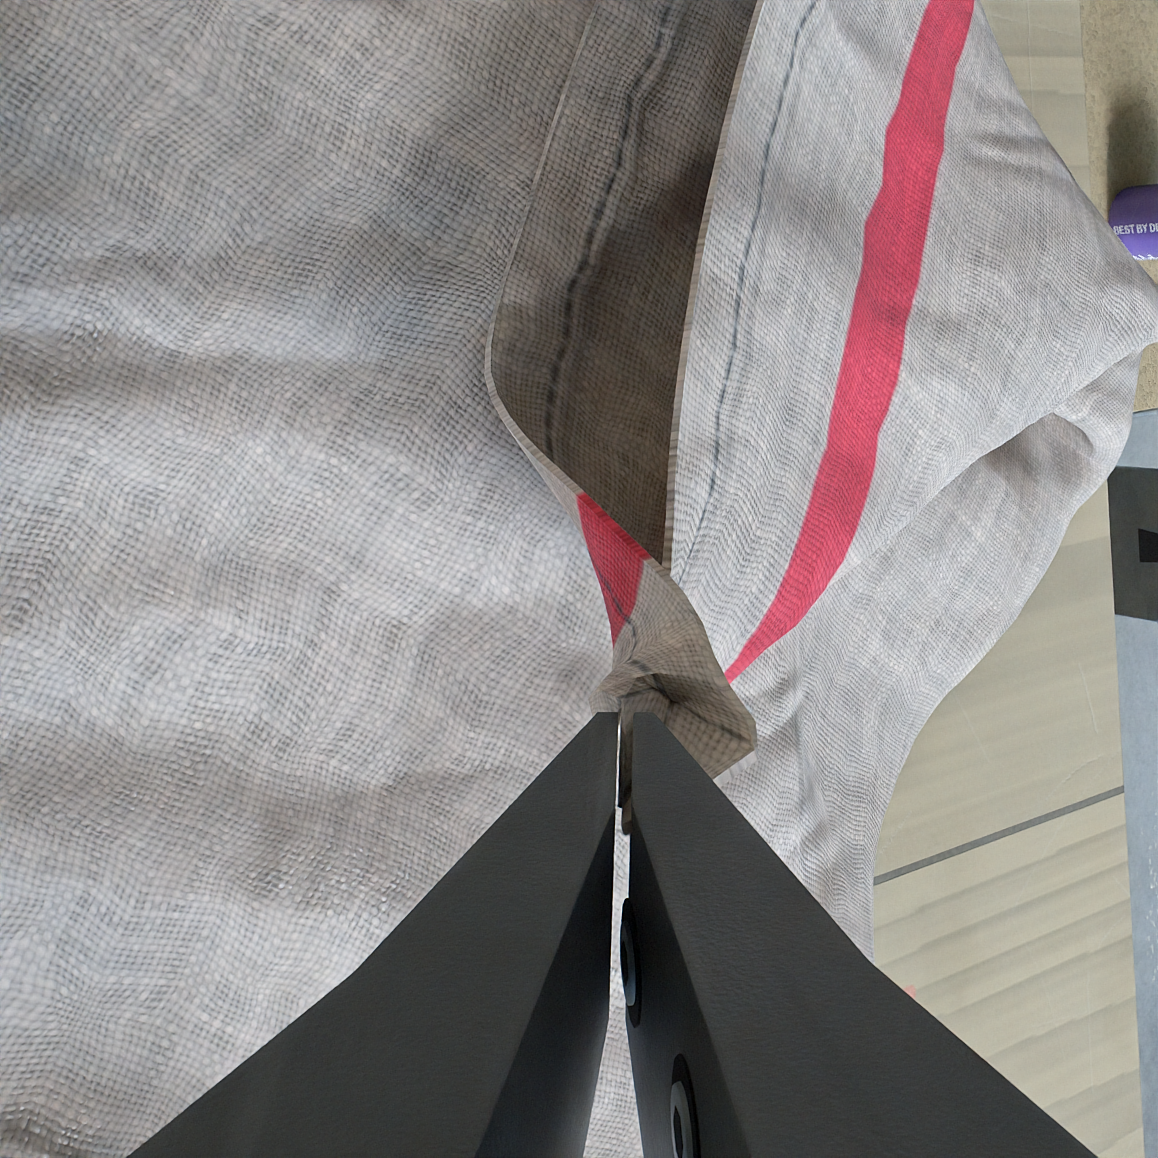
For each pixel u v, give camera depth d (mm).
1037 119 269
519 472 167
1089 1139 296
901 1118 77
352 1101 75
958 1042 83
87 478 143
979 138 214
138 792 148
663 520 173
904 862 264
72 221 140
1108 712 291
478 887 95
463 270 162
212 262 148
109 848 146
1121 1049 300
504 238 164
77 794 144
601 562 144
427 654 163
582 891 96
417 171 158
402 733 162
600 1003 109
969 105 214
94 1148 148
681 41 172
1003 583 253
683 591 132
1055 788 284
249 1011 155
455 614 165
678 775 111
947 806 269
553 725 172
